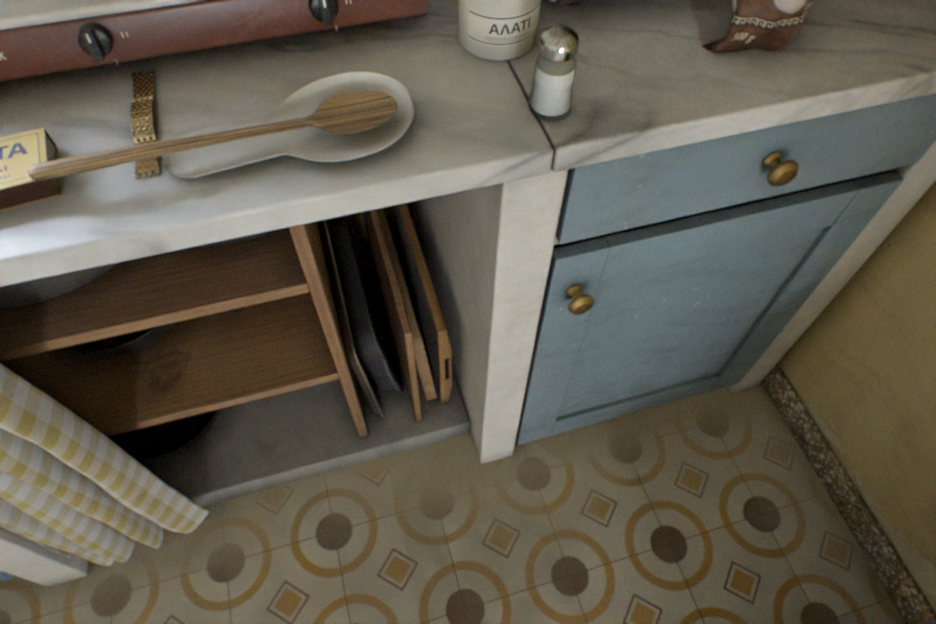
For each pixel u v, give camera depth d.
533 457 1.309
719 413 1.369
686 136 0.605
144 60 0.628
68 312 0.798
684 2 0.697
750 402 1.384
